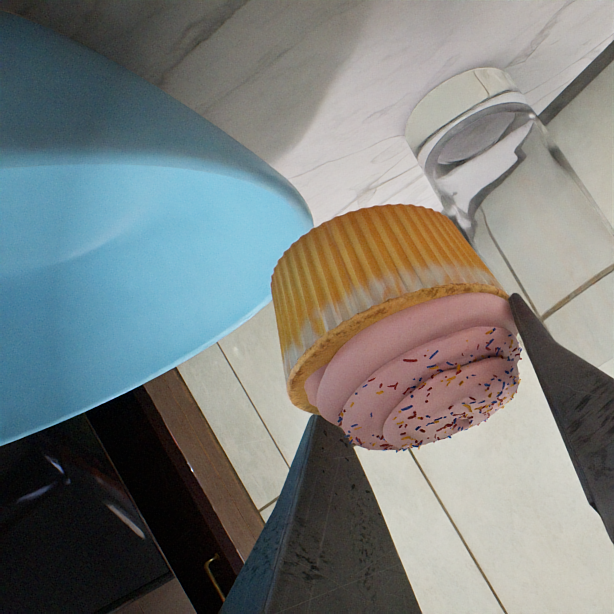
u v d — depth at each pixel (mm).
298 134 214
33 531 956
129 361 192
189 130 112
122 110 102
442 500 487
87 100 98
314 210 275
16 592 884
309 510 123
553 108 327
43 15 125
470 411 123
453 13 201
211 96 173
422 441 125
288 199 140
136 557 1097
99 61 117
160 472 1740
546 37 250
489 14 213
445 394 116
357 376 115
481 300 126
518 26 230
